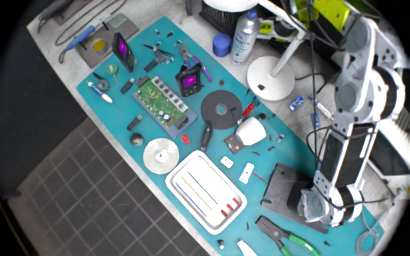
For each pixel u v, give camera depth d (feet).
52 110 3.676
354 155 0.980
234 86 1.879
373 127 0.904
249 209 1.637
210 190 1.664
